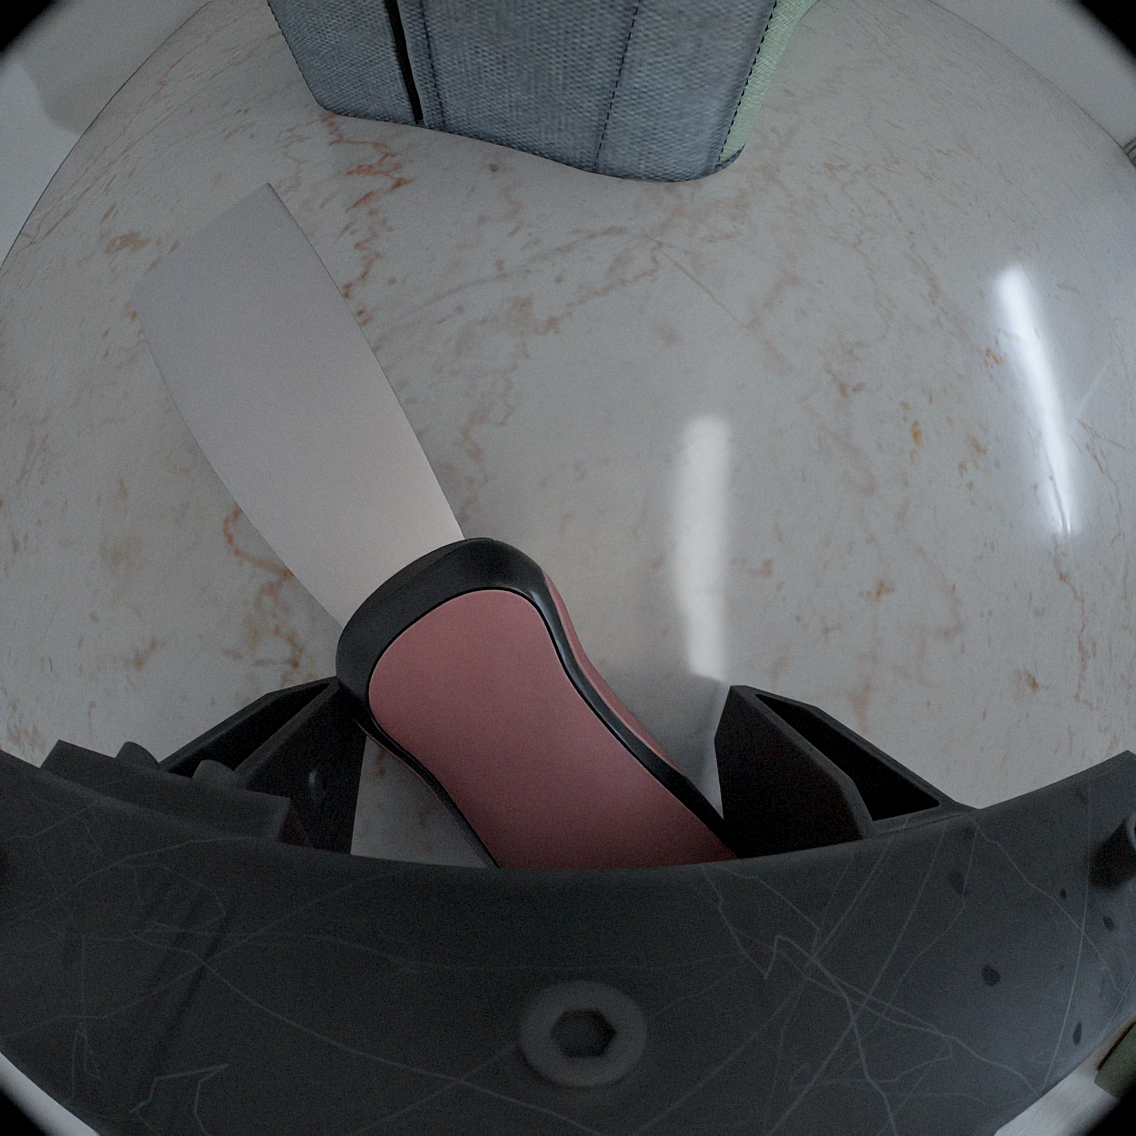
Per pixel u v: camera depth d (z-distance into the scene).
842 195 0.119
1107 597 0.111
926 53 0.142
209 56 0.120
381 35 0.078
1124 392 0.121
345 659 0.077
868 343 0.113
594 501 0.106
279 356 0.081
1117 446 0.117
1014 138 0.137
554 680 0.076
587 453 0.106
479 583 0.077
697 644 0.104
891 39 0.140
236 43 0.121
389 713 0.074
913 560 0.108
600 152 0.106
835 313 0.113
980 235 0.122
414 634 0.075
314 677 0.100
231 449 0.080
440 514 0.084
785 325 0.112
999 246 0.122
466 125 0.109
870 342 0.113
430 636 0.075
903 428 0.111
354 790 0.086
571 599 0.103
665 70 0.075
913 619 0.106
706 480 0.107
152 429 0.103
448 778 0.074
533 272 0.110
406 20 0.072
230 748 0.069
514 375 0.107
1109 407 0.119
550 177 0.114
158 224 0.109
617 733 0.077
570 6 0.062
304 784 0.065
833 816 0.054
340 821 0.078
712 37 0.064
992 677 0.106
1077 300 0.124
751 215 0.115
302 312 0.082
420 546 0.083
